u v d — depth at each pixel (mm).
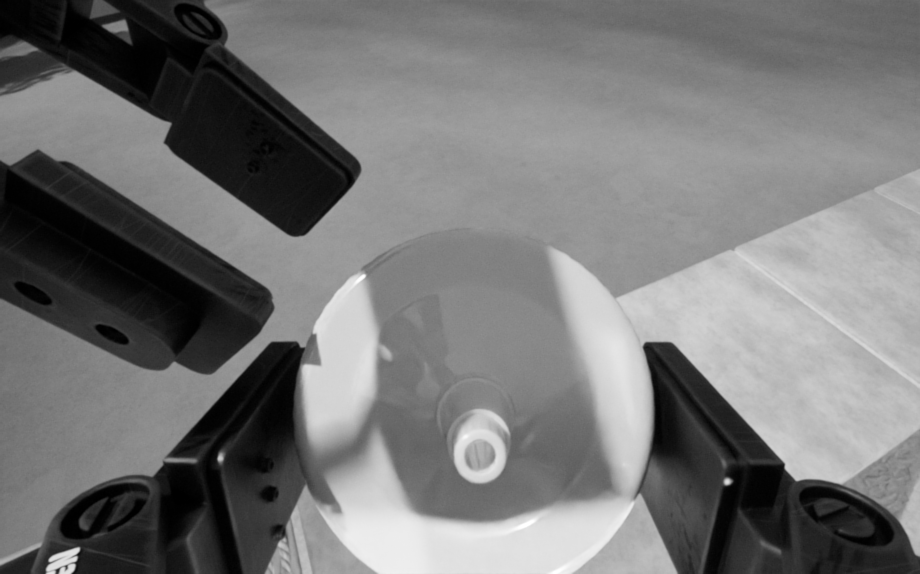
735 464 65
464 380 69
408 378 77
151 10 91
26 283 70
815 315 477
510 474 75
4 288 70
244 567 73
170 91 101
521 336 80
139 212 71
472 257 87
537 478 77
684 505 77
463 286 86
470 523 78
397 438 77
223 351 86
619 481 81
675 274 523
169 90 101
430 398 74
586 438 81
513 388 75
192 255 73
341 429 82
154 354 77
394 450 78
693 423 74
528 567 79
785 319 474
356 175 110
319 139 104
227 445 68
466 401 57
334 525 80
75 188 65
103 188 69
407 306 85
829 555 52
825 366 434
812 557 51
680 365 87
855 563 51
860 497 60
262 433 79
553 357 80
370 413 80
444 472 74
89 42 102
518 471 75
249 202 118
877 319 472
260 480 78
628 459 81
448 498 76
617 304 86
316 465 82
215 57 93
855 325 467
